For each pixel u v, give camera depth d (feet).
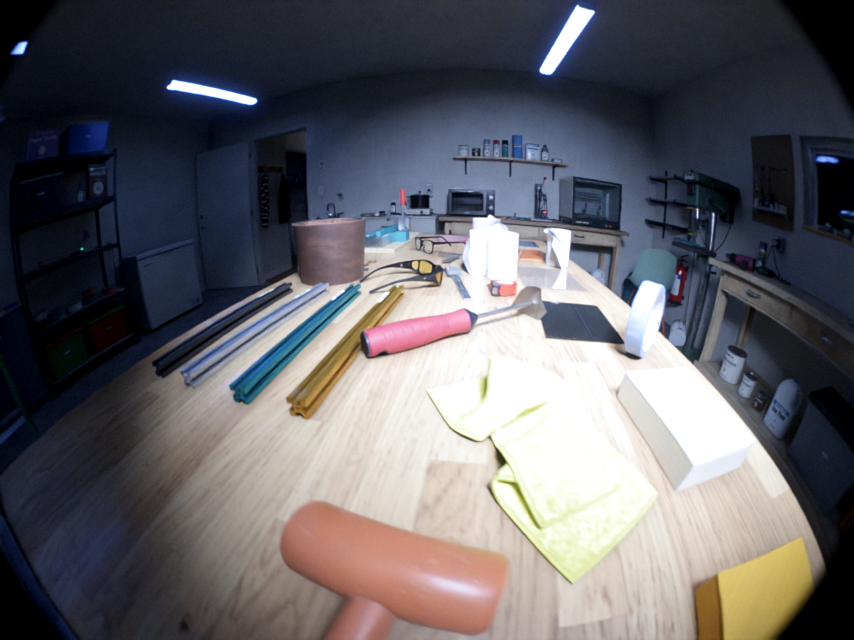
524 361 1.127
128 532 0.333
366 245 3.333
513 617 0.312
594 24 4.289
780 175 2.648
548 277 2.315
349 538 0.354
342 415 0.851
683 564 0.292
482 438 0.737
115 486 0.430
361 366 1.113
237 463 0.632
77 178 4.924
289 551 0.342
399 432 0.790
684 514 0.404
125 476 0.475
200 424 0.743
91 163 5.113
